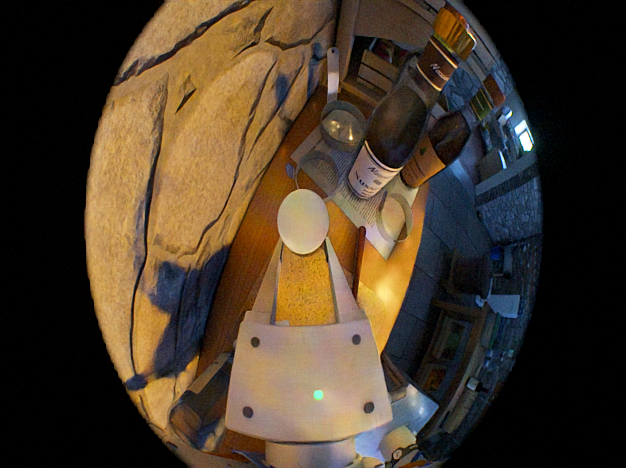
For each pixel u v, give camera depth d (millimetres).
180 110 70
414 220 273
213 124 116
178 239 119
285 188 268
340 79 343
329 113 300
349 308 117
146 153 52
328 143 281
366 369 65
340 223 263
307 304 238
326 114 299
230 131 146
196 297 179
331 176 276
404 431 219
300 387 59
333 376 64
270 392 55
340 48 259
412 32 134
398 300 247
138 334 51
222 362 159
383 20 150
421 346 1128
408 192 281
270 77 160
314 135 288
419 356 1107
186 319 156
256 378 59
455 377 458
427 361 897
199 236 158
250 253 248
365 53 264
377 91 346
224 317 226
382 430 255
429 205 1374
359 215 267
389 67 262
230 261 243
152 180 67
